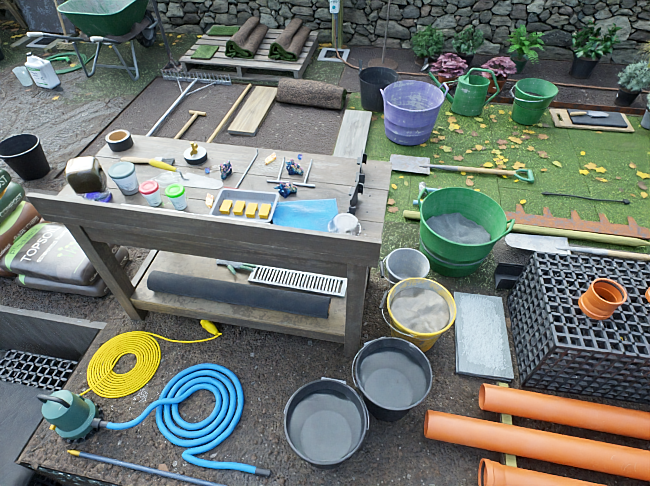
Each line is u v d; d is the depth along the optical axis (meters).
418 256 2.213
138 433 1.773
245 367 1.971
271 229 1.356
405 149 3.153
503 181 2.885
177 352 2.028
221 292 1.920
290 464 1.686
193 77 3.912
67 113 3.555
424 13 4.125
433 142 3.211
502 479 1.501
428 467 1.673
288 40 3.844
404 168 2.957
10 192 2.262
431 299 1.961
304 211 1.521
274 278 2.059
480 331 2.041
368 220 1.503
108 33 3.689
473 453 1.706
